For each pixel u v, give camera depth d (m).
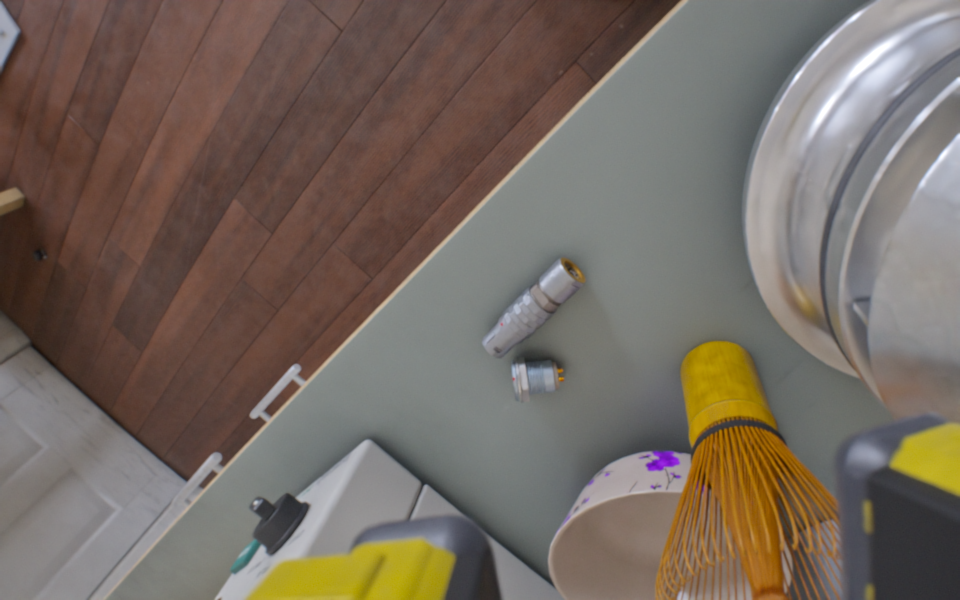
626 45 0.957
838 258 0.118
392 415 0.272
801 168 0.144
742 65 0.167
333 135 1.165
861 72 0.130
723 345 0.209
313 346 1.458
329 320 1.404
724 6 0.160
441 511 0.277
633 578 0.252
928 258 0.092
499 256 0.218
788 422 0.223
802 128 0.143
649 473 0.207
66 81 1.250
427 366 0.253
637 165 0.190
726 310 0.207
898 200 0.106
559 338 0.229
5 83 1.295
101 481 1.690
